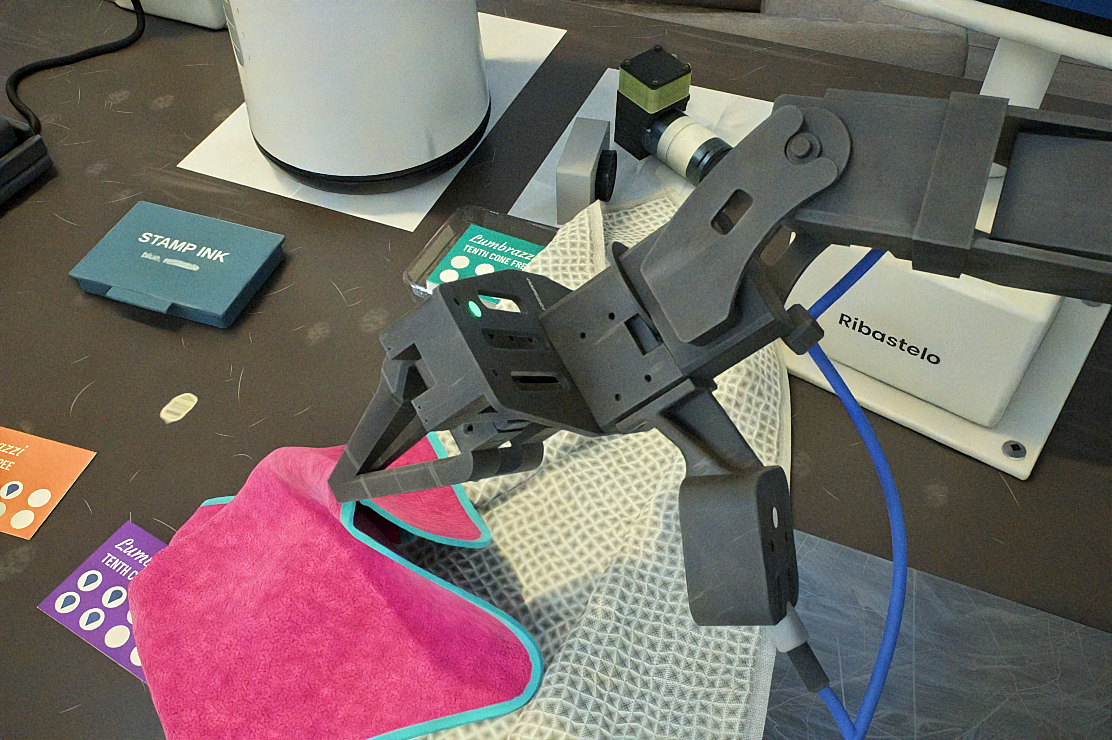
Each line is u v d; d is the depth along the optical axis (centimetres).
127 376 55.9
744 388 50.9
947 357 49.7
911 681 43.2
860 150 29.4
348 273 61.0
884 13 121.6
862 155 29.3
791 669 43.7
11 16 81.4
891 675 43.4
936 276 47.2
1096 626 44.9
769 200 29.9
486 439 33.8
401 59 58.0
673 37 77.5
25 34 79.6
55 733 42.8
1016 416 51.9
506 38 77.9
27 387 55.5
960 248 27.9
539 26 78.9
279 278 60.8
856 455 51.3
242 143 69.7
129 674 44.4
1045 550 47.5
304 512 46.7
